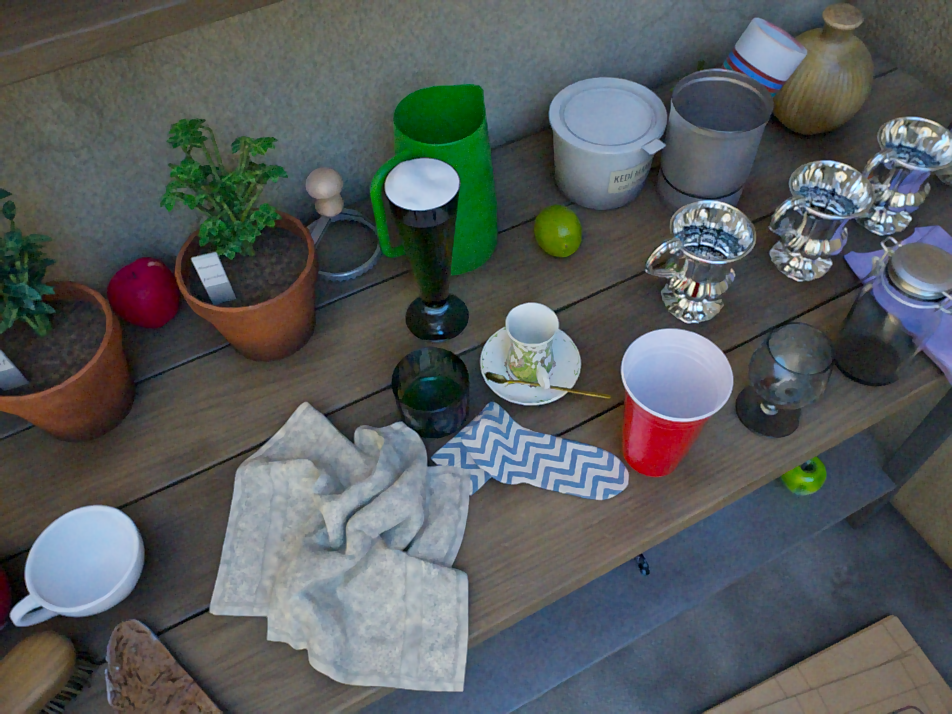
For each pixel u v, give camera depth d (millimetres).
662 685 1520
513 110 1117
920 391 890
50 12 585
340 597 759
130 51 803
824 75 1028
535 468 837
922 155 979
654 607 1386
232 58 861
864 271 962
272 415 888
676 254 859
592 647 1350
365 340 944
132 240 970
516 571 778
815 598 1606
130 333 961
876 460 1535
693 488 823
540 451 850
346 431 874
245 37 851
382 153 1060
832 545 1668
